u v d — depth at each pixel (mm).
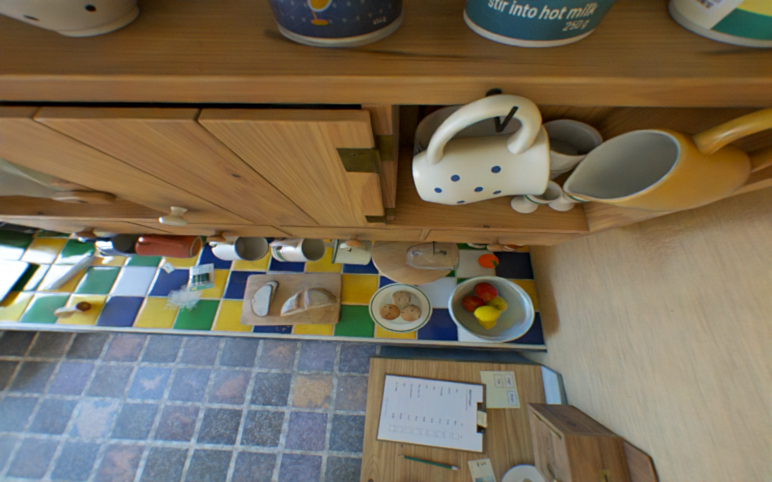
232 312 822
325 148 170
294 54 133
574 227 379
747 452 326
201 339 1603
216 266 885
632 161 206
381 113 151
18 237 908
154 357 1568
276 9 125
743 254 340
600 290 574
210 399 1473
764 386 315
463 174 159
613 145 187
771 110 119
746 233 338
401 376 753
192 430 1416
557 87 126
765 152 151
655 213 284
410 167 429
